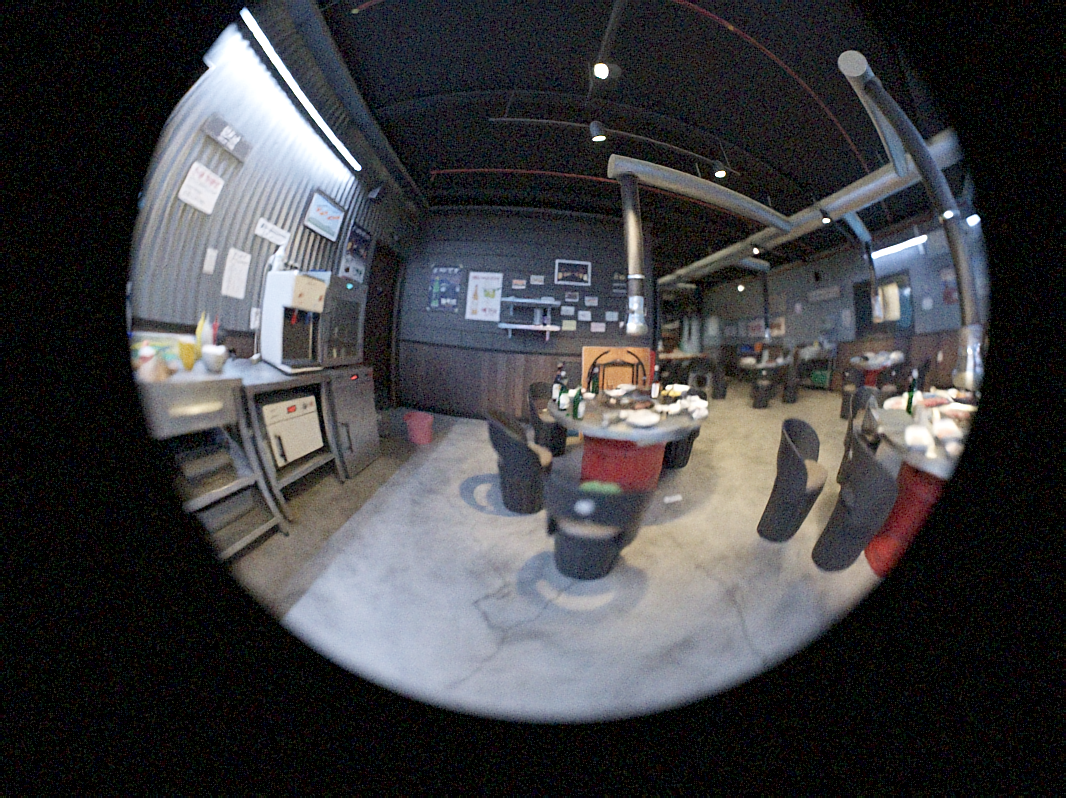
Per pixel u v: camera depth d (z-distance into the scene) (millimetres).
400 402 2717
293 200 849
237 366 359
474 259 3127
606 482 1242
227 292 369
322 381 878
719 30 506
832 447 876
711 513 880
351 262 1728
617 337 3195
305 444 644
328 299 1067
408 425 1831
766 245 2548
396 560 422
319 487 620
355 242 1747
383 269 2506
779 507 488
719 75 884
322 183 1110
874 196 652
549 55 1016
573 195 2871
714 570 399
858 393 665
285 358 704
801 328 3568
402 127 1537
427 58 878
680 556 588
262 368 531
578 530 600
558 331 3120
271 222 685
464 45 848
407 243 2890
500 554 690
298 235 988
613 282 3288
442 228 3134
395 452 1511
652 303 3321
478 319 3029
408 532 663
